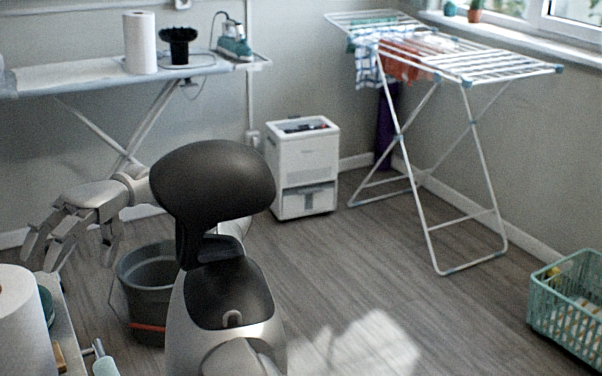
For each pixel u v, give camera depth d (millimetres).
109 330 2293
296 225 3067
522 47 2676
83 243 2853
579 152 2524
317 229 3036
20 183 2711
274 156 2950
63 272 2631
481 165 3072
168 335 724
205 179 597
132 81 2269
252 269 706
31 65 2524
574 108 2500
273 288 2573
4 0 2366
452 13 3043
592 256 2573
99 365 1068
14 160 2654
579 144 2515
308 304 2479
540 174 2739
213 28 2880
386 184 3530
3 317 640
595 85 2387
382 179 3591
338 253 2838
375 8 3314
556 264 2337
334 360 2182
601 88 2366
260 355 619
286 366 689
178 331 688
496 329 2360
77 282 2568
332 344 2261
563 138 2583
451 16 3053
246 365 606
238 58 2571
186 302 699
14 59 2479
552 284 2378
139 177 876
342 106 3486
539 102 2658
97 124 2784
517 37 2662
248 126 3215
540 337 2320
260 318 668
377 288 2592
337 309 2454
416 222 3127
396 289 2589
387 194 3412
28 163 2692
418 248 2896
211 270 672
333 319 2395
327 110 3442
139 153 2956
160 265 2361
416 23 3287
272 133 2922
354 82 3457
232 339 638
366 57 2976
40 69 2346
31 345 684
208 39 2891
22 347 672
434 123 3332
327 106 3430
